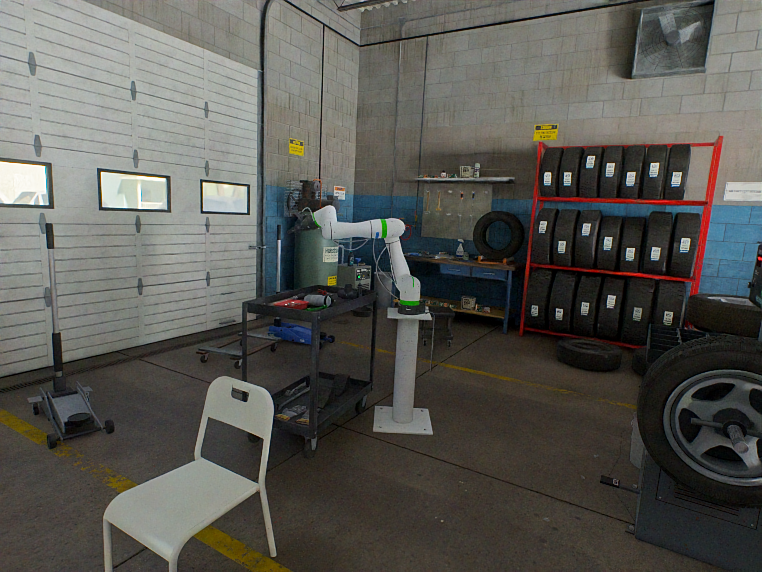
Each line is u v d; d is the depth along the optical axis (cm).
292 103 616.8
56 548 192.4
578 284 574.9
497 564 196.2
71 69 381.8
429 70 675.6
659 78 535.7
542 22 591.7
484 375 433.1
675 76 527.5
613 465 282.2
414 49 683.7
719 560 200.1
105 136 411.5
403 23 682.9
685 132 528.7
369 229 295.3
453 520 223.2
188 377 389.9
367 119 737.4
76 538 198.7
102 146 410.4
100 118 406.6
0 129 346.2
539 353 515.1
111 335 438.8
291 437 296.3
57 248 389.9
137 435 288.8
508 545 208.0
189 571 184.0
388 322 625.9
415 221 708.1
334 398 315.7
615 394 401.5
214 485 181.5
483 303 674.1
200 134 494.9
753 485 167.8
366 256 767.8
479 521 223.5
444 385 402.0
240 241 561.7
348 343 515.6
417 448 290.6
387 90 713.8
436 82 672.3
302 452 278.7
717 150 464.0
